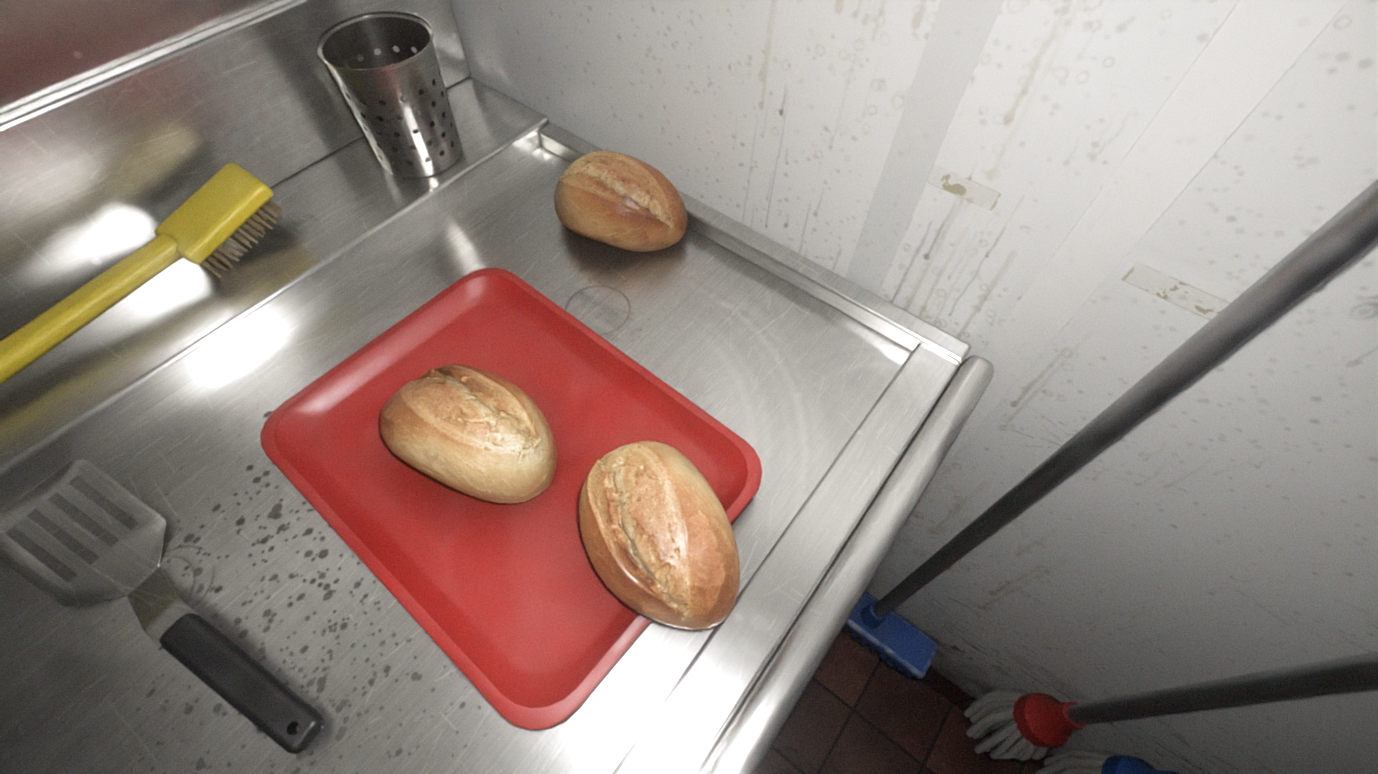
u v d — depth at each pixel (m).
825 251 0.608
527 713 0.390
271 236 0.621
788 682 0.408
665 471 0.405
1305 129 0.327
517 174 0.727
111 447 0.521
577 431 0.524
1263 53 0.317
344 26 0.609
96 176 0.537
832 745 1.164
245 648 0.435
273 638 0.439
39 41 0.477
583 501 0.418
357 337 0.589
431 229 0.673
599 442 0.518
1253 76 0.325
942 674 1.144
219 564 0.467
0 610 0.447
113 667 0.427
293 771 0.394
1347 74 0.304
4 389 0.516
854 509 0.480
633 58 0.597
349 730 0.408
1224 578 0.568
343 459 0.506
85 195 0.538
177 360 0.539
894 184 0.507
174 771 0.394
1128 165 0.390
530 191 0.710
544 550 0.466
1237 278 0.395
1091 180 0.411
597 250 0.659
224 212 0.565
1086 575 0.690
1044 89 0.392
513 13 0.663
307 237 0.621
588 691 0.398
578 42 0.630
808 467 0.520
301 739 0.392
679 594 0.377
